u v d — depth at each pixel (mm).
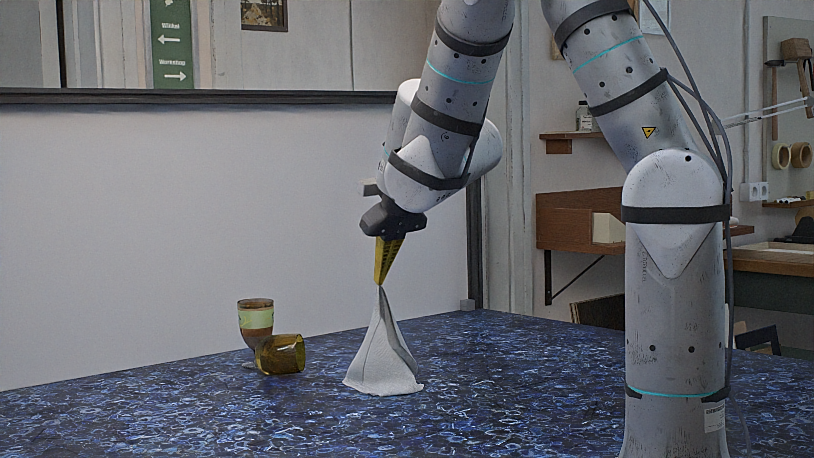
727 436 1541
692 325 1259
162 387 1937
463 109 1475
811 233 3782
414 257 2587
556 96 3073
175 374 2042
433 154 1520
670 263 1250
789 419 1622
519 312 2994
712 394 1276
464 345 2249
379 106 2487
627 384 1325
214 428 1654
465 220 2694
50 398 1876
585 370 1987
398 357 1864
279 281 2328
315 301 2396
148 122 2100
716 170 1288
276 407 1773
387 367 1867
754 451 1467
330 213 2410
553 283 3110
